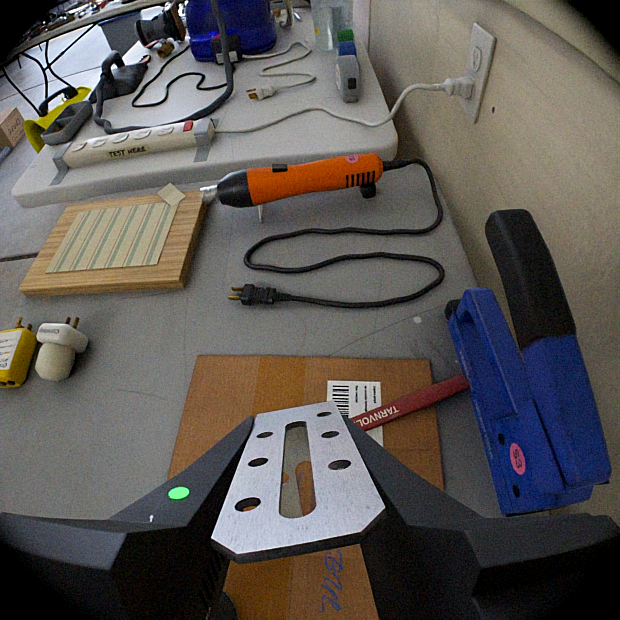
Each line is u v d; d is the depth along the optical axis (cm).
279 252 43.6
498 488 25.9
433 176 49.8
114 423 32.5
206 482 7.7
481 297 29.2
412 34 70.3
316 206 48.0
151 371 35.5
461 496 26.6
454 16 47.4
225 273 42.4
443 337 34.9
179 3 127.4
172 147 59.8
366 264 41.3
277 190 43.8
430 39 59.6
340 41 70.9
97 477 29.6
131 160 60.2
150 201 49.3
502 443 24.8
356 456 7.8
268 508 6.1
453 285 38.4
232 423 31.3
